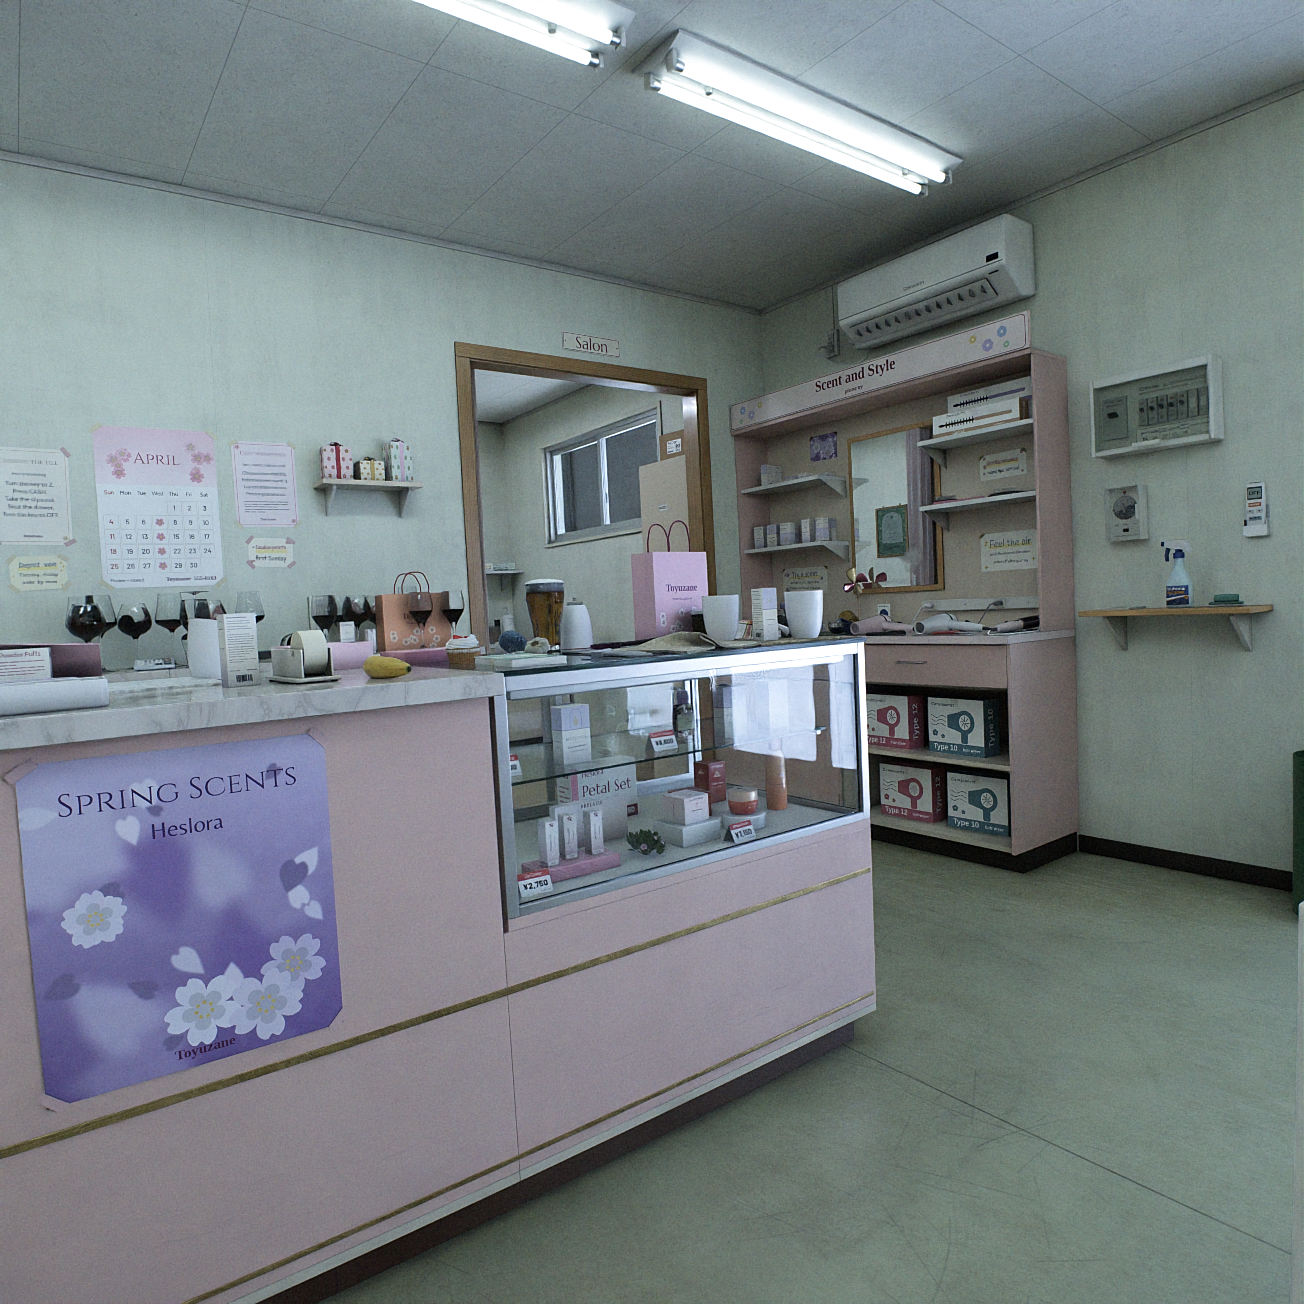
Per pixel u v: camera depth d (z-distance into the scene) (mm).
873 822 3527
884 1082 1781
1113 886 2863
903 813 3528
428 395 3377
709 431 4232
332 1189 1221
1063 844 3210
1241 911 2574
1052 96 2573
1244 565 2759
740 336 4346
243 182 2847
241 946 1147
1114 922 2556
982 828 3251
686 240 3522
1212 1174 1429
